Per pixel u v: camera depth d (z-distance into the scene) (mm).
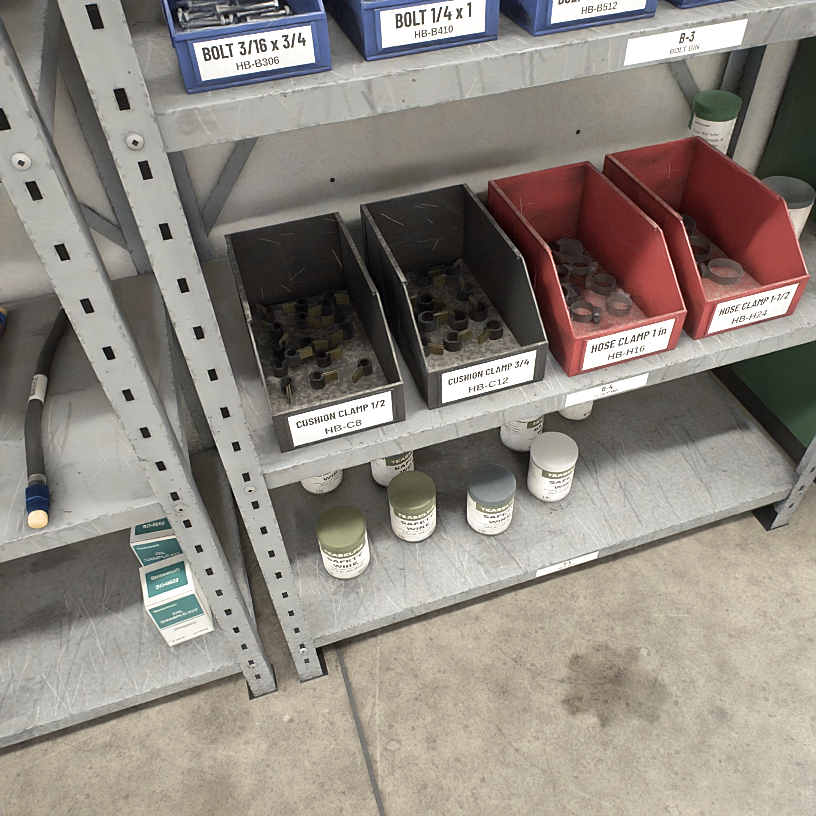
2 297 1032
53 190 505
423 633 1199
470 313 940
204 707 1128
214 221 1042
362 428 812
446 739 1079
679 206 1096
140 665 1055
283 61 515
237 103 507
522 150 1132
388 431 818
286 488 1273
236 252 910
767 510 1335
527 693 1122
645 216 877
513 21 589
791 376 1351
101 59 458
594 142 1163
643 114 1155
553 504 1224
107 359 615
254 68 512
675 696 1109
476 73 546
